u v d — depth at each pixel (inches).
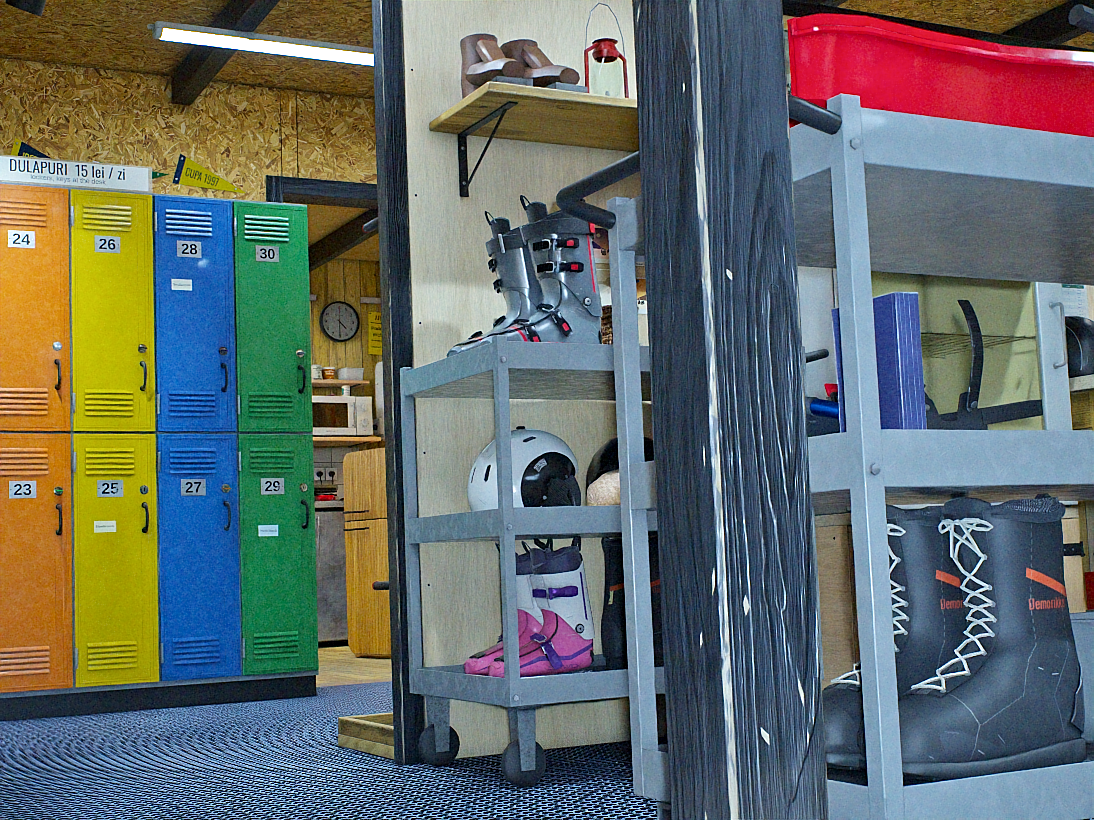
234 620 221.47
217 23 222.71
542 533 126.70
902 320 63.75
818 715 50.69
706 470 50.30
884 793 58.46
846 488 60.71
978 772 66.19
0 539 207.82
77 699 211.93
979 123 64.59
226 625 220.86
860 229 60.91
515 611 124.74
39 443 211.55
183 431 221.11
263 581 224.08
